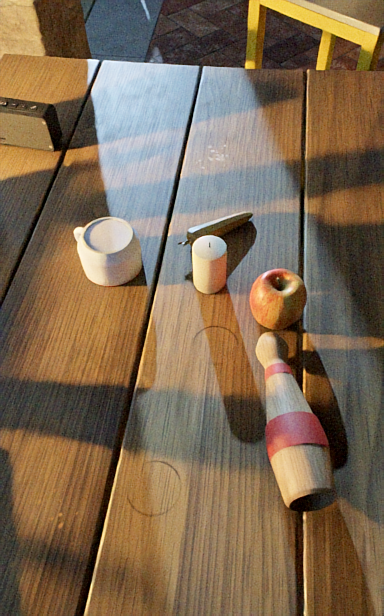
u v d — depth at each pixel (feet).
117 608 1.806
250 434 2.152
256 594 1.820
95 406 2.240
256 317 2.410
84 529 1.953
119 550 1.908
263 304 2.317
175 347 2.405
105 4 9.639
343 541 1.912
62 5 5.202
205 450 2.116
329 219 2.867
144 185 3.061
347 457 2.090
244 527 1.944
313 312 2.505
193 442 2.136
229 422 2.184
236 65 8.437
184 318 2.500
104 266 2.502
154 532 1.940
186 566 1.873
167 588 1.836
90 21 9.300
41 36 4.743
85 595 1.861
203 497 2.009
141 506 1.995
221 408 2.222
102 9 9.537
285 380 2.114
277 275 2.365
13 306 2.562
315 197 2.971
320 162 3.146
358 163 3.131
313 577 1.847
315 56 8.523
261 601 1.808
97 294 2.596
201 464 2.083
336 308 2.516
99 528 1.967
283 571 1.859
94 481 2.054
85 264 2.555
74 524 1.964
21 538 1.942
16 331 2.475
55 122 3.188
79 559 1.895
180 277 2.650
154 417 2.204
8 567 1.888
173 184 3.064
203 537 1.927
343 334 2.429
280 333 2.439
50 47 4.910
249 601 1.809
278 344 2.232
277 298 2.288
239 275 2.649
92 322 2.497
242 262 2.700
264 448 2.116
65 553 1.908
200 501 2.000
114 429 2.177
